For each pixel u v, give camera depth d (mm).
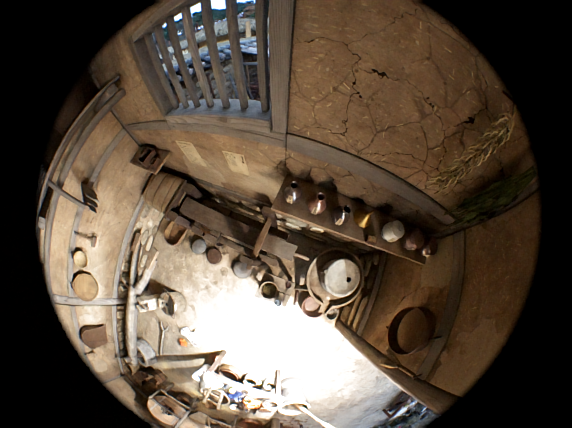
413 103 215
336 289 1084
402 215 692
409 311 567
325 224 707
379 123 333
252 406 504
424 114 219
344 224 711
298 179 785
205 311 1437
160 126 629
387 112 286
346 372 1162
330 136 465
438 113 185
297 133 507
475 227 340
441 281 488
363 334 930
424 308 464
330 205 742
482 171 180
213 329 1358
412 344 385
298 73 280
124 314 911
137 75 207
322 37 156
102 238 725
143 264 1481
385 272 1124
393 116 287
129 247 1187
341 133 433
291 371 1194
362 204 756
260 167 822
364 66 196
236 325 1415
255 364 1214
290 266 1714
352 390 979
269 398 632
